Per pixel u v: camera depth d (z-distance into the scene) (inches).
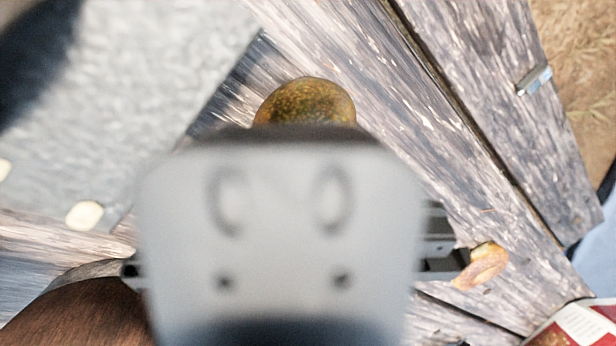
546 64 27.02
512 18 23.09
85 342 6.66
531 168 35.64
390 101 9.32
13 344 6.46
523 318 26.91
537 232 18.10
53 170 3.19
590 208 46.84
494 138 30.41
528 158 34.29
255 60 7.32
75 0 2.52
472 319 23.36
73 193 3.39
